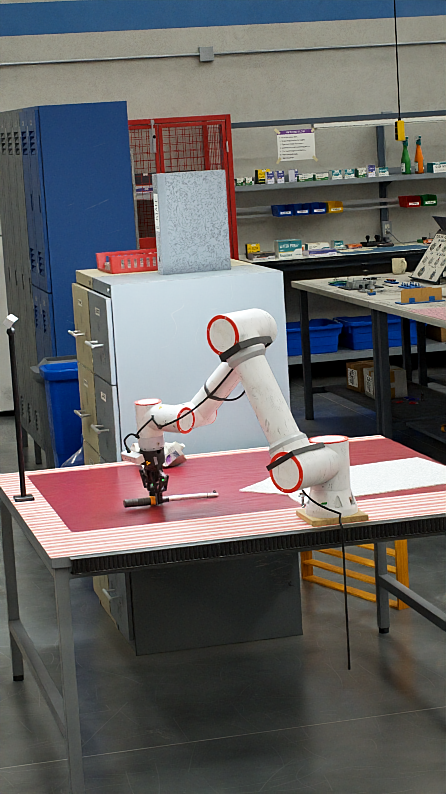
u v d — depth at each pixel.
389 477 5.679
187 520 5.261
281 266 12.404
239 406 6.397
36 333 9.537
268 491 5.577
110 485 5.841
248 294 6.352
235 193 13.003
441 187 13.363
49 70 12.578
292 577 6.528
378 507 5.281
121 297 6.247
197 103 12.853
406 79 13.192
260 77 12.935
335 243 12.971
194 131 12.874
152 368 6.305
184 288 6.295
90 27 12.605
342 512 5.106
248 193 13.026
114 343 6.266
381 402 9.730
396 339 12.884
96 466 6.190
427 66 13.216
